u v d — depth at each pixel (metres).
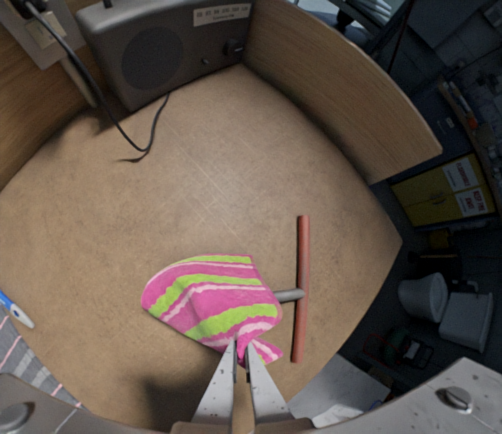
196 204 0.225
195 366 0.187
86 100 0.199
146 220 0.208
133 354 0.172
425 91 0.763
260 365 0.070
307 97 0.283
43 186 0.174
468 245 1.191
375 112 0.208
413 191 1.264
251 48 0.267
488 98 0.537
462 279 1.056
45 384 0.115
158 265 0.202
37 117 0.143
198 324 0.131
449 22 0.414
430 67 0.760
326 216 0.264
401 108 0.171
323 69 0.216
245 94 0.274
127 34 0.111
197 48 0.195
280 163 0.262
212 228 0.225
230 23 0.181
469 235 1.239
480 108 0.627
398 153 0.222
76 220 0.184
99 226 0.191
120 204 0.203
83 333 0.159
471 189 0.761
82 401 0.130
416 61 0.816
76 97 0.179
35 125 0.148
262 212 0.242
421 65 0.807
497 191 0.579
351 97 0.221
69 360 0.142
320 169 0.277
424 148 0.179
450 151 0.783
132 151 0.217
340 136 0.294
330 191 0.274
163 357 0.181
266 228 0.240
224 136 0.250
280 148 0.267
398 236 0.300
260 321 0.099
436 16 0.444
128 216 0.203
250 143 0.257
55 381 0.122
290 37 0.203
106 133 0.211
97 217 0.192
